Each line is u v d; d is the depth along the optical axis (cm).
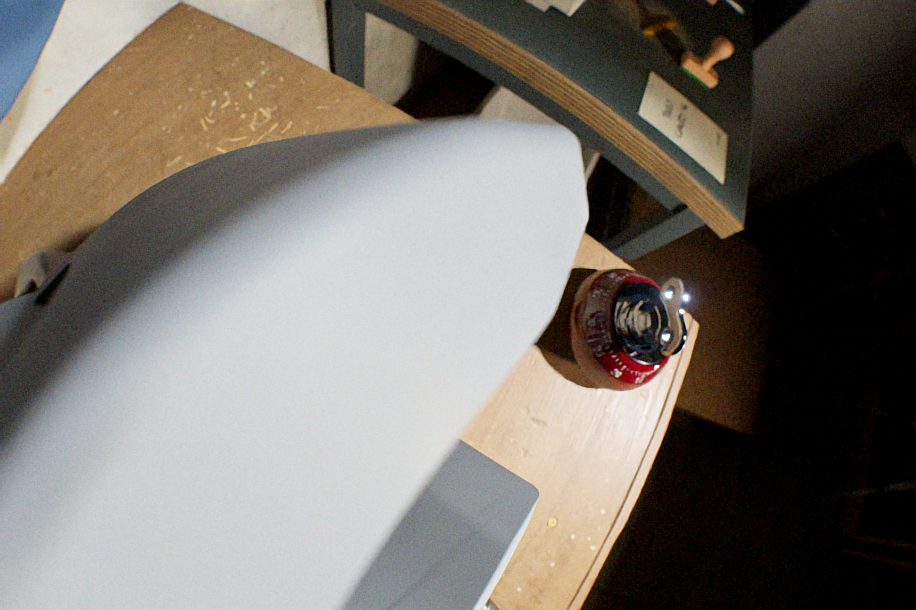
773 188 127.3
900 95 63.3
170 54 22.0
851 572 148.6
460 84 113.2
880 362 180.2
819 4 62.8
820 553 141.4
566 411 24.0
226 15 30.8
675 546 118.9
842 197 107.9
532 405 23.5
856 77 71.0
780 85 92.3
